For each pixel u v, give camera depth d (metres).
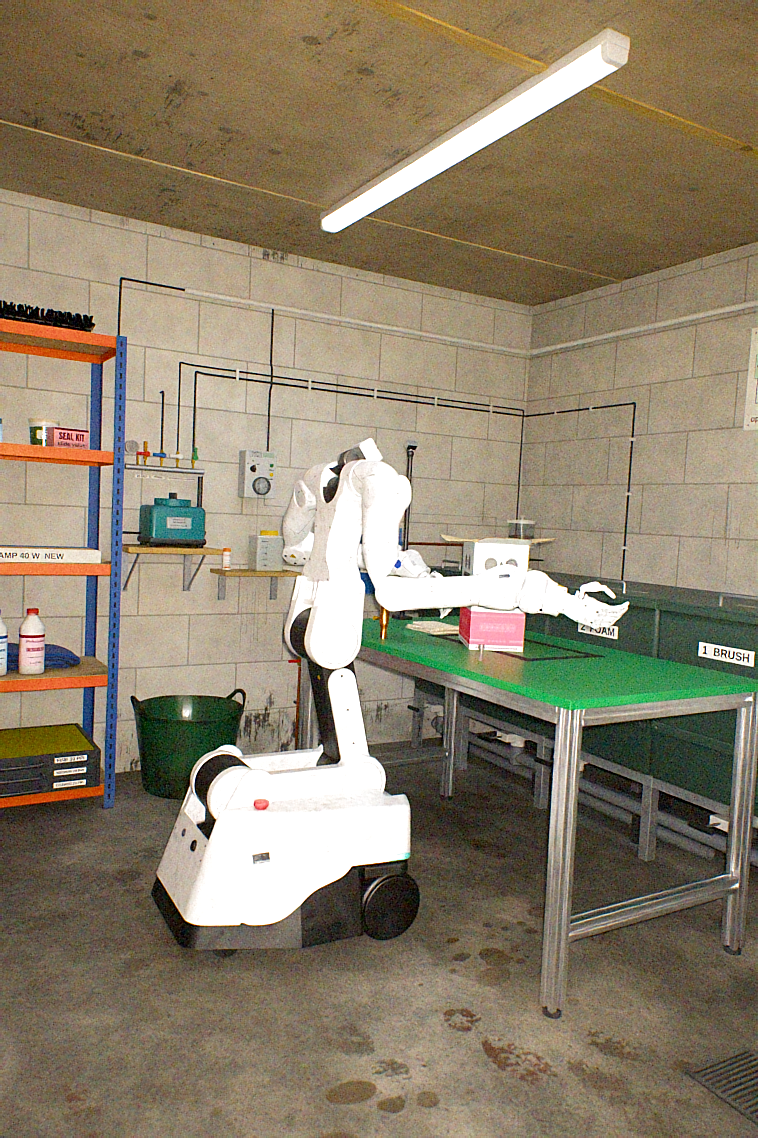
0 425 3.207
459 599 2.176
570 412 4.278
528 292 4.264
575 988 2.123
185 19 2.047
